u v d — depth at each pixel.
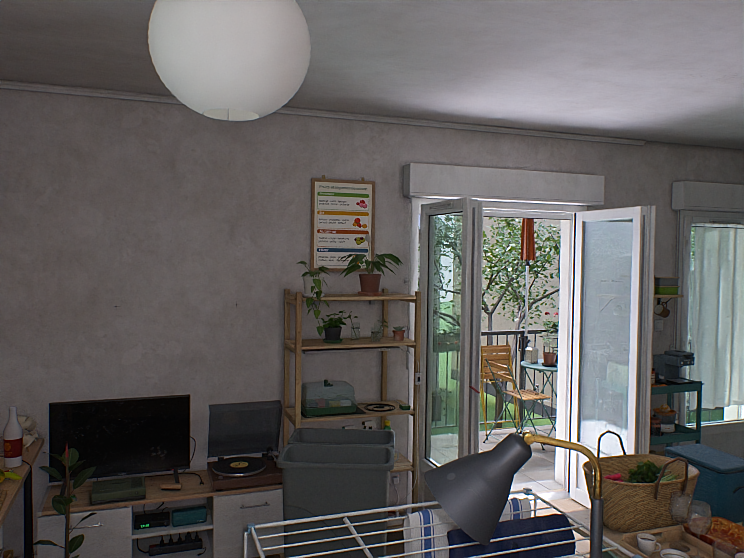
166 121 3.651
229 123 3.772
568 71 3.042
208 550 3.519
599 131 4.482
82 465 3.428
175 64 1.479
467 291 3.584
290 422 3.962
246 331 3.849
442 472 1.089
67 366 3.520
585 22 2.404
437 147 4.238
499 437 6.199
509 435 1.092
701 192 4.883
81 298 3.532
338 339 3.792
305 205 3.946
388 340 3.926
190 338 3.739
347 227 4.036
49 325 3.482
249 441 3.879
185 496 3.360
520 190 4.335
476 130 4.329
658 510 2.349
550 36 2.562
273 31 1.469
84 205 3.520
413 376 4.233
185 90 1.526
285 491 2.740
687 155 4.971
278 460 2.741
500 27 2.469
